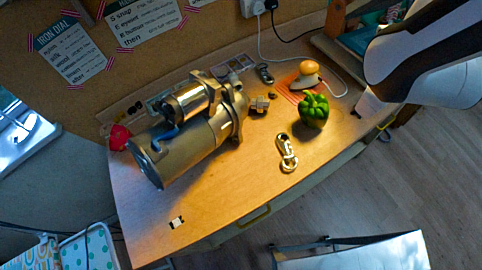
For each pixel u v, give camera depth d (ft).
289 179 1.551
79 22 1.343
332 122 1.758
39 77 1.433
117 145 1.771
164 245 1.403
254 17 2.234
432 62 0.406
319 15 2.609
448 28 0.326
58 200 2.768
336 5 1.868
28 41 1.164
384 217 3.495
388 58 0.579
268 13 2.275
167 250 1.379
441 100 0.566
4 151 1.807
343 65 2.010
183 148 1.238
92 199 3.270
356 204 3.785
